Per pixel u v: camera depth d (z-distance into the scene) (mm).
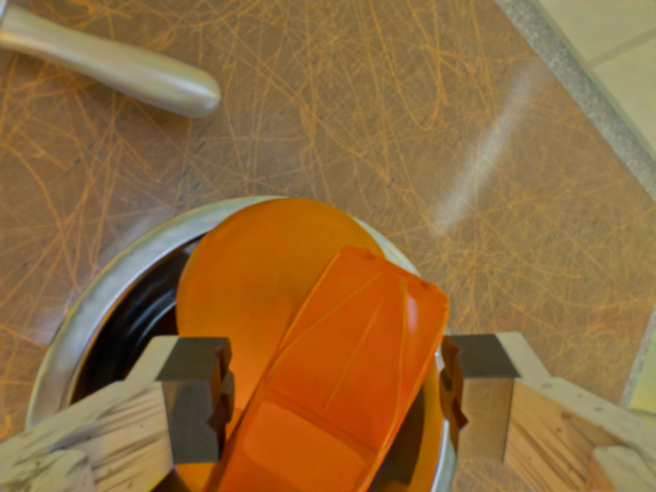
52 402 149
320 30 290
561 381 79
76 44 199
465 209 321
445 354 95
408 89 313
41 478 60
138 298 176
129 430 77
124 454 77
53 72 222
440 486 207
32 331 204
